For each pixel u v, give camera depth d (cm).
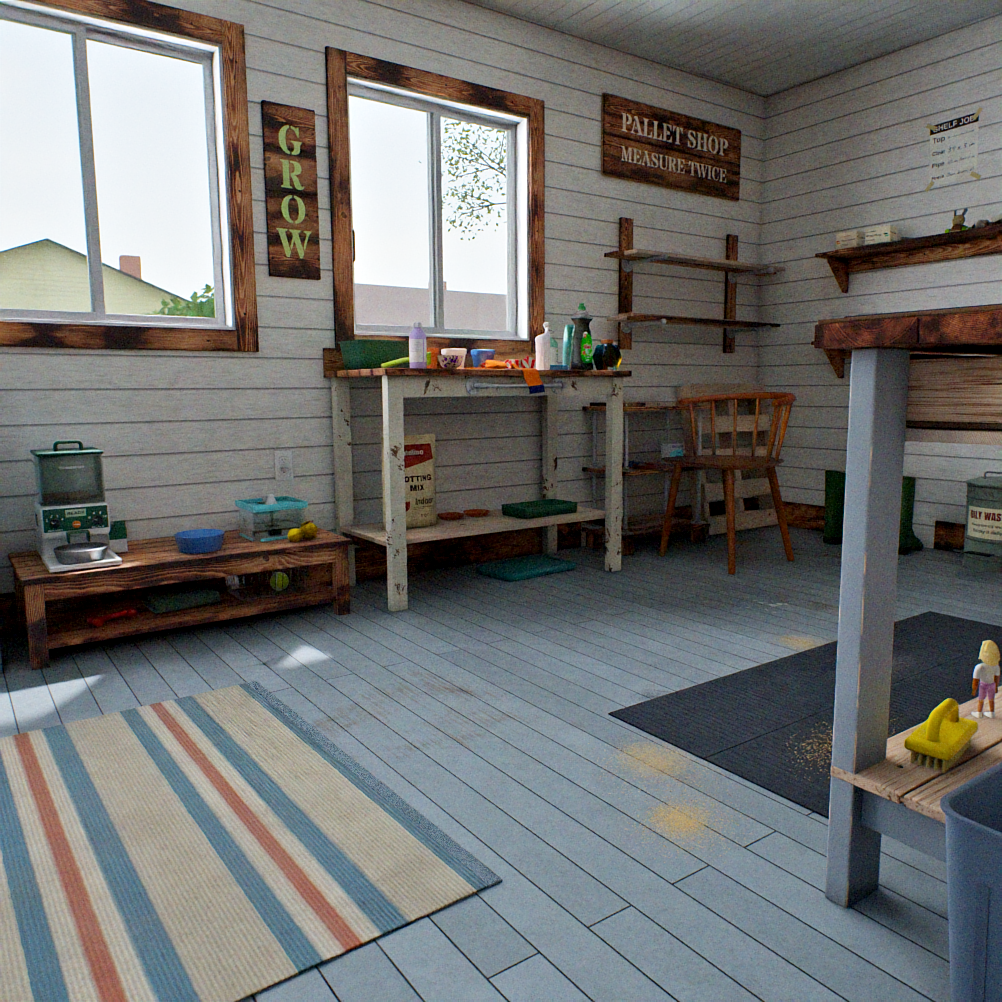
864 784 117.3
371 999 104.3
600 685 214.1
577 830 143.9
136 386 277.6
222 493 298.3
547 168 367.6
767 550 390.0
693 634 257.9
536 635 258.0
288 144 297.2
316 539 280.4
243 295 293.3
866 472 113.2
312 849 137.7
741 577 334.9
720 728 185.4
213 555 254.3
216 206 294.1
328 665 231.2
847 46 384.0
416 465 312.2
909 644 244.8
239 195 288.9
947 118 370.6
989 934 79.1
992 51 353.1
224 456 297.3
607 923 118.8
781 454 458.4
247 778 163.1
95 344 267.2
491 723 190.2
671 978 107.6
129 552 259.8
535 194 363.0
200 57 285.7
